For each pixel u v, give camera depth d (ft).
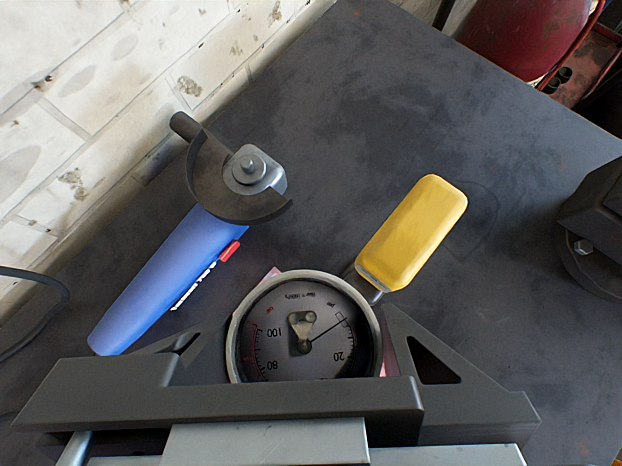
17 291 1.289
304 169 1.342
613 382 1.108
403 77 1.443
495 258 1.227
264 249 1.260
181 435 0.209
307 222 1.283
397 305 1.193
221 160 1.141
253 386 0.224
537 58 1.980
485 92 1.412
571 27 1.851
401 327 0.359
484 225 1.261
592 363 1.125
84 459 0.217
